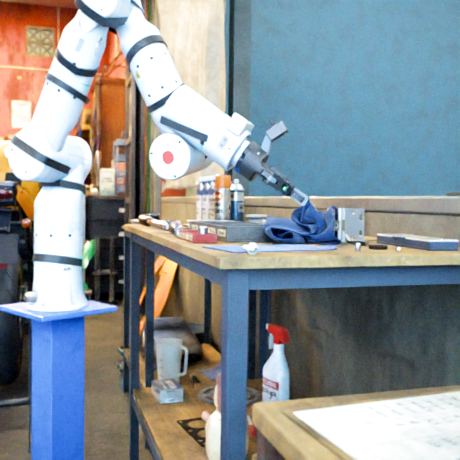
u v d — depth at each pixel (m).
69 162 1.564
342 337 1.829
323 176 5.473
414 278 1.093
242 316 0.995
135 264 2.147
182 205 3.996
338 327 1.854
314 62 5.405
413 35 5.687
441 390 0.838
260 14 5.249
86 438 2.412
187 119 1.359
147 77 1.476
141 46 1.462
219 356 2.869
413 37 5.688
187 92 1.375
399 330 1.533
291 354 2.210
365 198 1.691
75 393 1.617
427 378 1.420
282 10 5.303
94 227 5.619
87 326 4.517
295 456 0.640
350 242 1.299
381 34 5.590
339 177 5.521
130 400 2.131
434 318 1.395
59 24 8.654
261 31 5.252
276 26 5.297
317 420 0.703
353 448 0.625
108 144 6.896
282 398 1.841
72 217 1.579
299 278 1.028
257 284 1.006
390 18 5.614
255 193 5.290
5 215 2.794
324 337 1.948
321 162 5.467
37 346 1.606
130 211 4.985
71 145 1.579
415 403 0.768
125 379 3.009
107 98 6.874
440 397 0.793
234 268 0.967
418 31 5.708
